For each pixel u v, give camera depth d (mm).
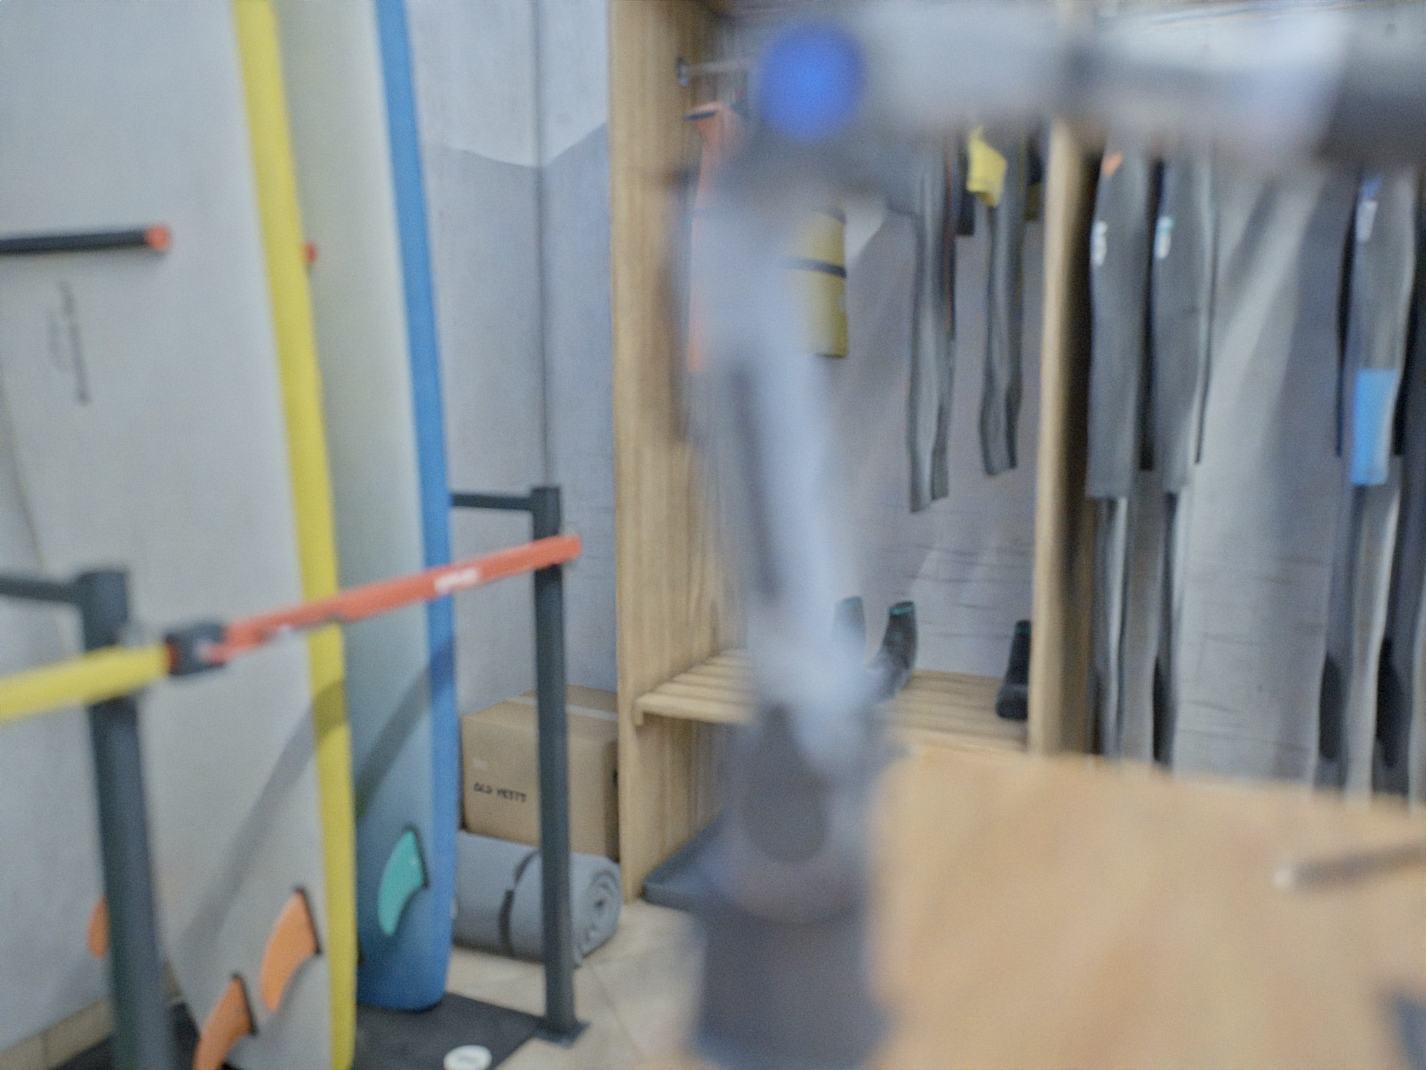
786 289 481
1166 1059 525
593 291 3030
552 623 1901
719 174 443
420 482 1750
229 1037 1822
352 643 1870
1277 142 406
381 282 1684
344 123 1647
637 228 2350
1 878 1836
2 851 1835
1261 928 644
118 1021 1234
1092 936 636
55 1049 1932
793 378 480
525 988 2178
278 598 1568
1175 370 1902
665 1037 543
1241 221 2389
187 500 1587
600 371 3055
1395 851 718
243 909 1779
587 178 2990
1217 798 832
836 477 604
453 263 2750
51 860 1912
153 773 1773
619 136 2264
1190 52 409
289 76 1668
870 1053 512
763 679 470
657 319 2449
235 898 1779
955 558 2735
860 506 2813
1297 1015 559
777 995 501
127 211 1508
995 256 2139
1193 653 2546
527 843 2773
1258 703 2506
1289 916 658
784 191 450
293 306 1469
